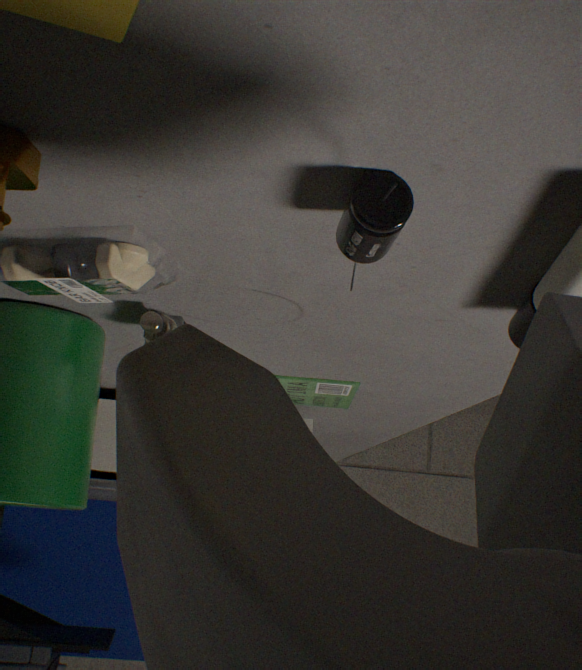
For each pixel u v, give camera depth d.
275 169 0.255
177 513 0.132
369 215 0.245
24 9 0.172
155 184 0.273
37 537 1.382
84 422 0.434
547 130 0.219
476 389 0.551
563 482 0.181
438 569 0.123
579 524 0.178
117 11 0.170
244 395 0.150
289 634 0.115
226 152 0.246
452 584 0.121
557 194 0.256
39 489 0.407
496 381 0.522
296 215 0.289
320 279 0.354
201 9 0.181
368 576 0.121
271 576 0.119
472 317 0.391
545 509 0.189
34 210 0.304
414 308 0.384
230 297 0.391
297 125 0.227
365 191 0.247
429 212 0.277
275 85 0.208
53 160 0.261
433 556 0.124
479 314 0.385
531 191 0.255
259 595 0.118
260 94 0.213
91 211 0.300
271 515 0.127
